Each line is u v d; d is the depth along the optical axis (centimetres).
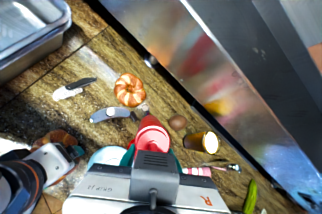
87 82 38.0
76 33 40.2
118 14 33.3
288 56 52.7
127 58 46.8
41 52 31.6
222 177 58.9
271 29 49.1
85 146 36.3
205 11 52.9
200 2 51.5
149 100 48.1
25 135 31.0
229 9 48.8
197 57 31.4
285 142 38.0
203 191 10.4
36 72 34.0
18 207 12.8
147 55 49.7
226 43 58.0
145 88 48.2
